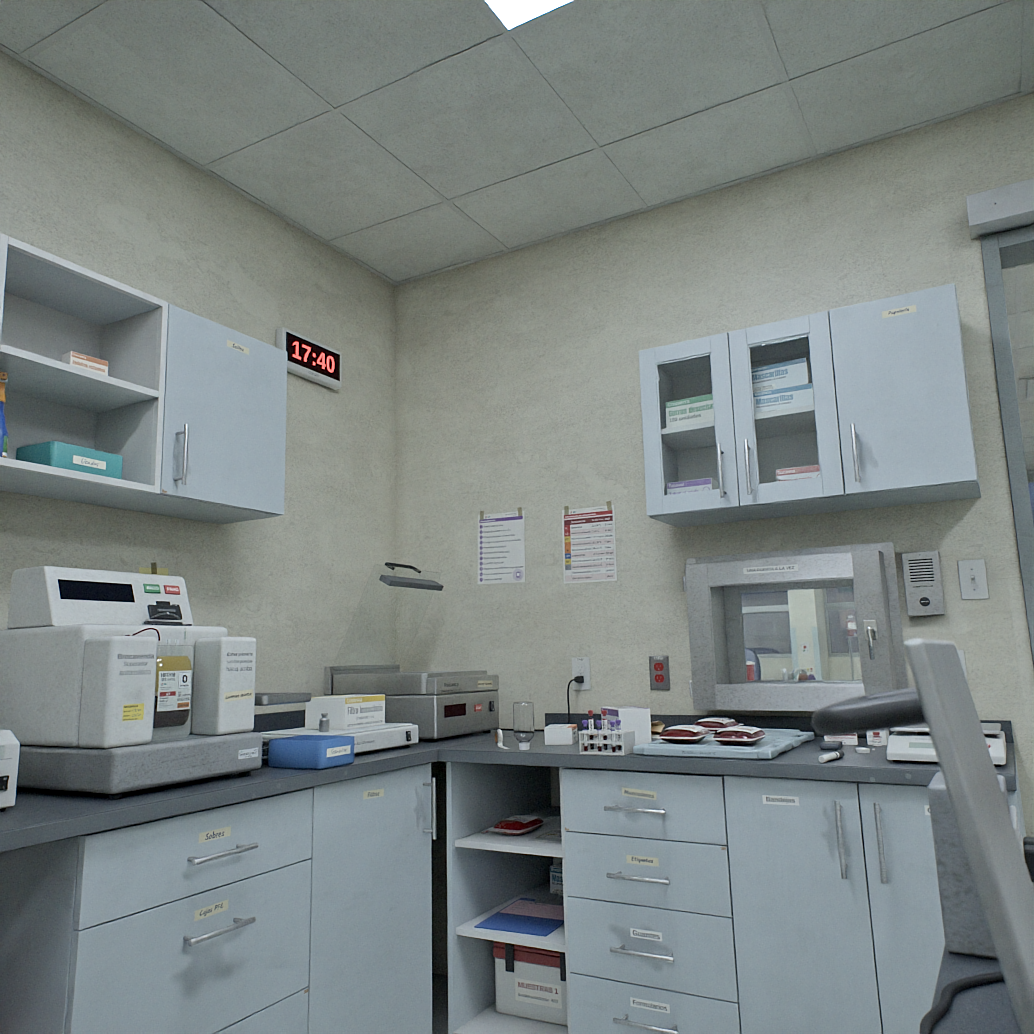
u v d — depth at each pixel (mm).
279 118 2625
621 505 3093
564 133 2732
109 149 2580
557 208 3181
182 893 1751
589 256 3304
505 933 2412
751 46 2370
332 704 2483
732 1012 2037
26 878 1651
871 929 1918
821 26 2306
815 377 2509
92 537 2393
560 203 3147
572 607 3137
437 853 3284
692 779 2156
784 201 2943
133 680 1811
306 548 3123
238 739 1999
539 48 2352
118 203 2586
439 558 3467
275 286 3128
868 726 337
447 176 2953
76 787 1770
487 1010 2556
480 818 2648
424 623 3460
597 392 3205
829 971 1946
